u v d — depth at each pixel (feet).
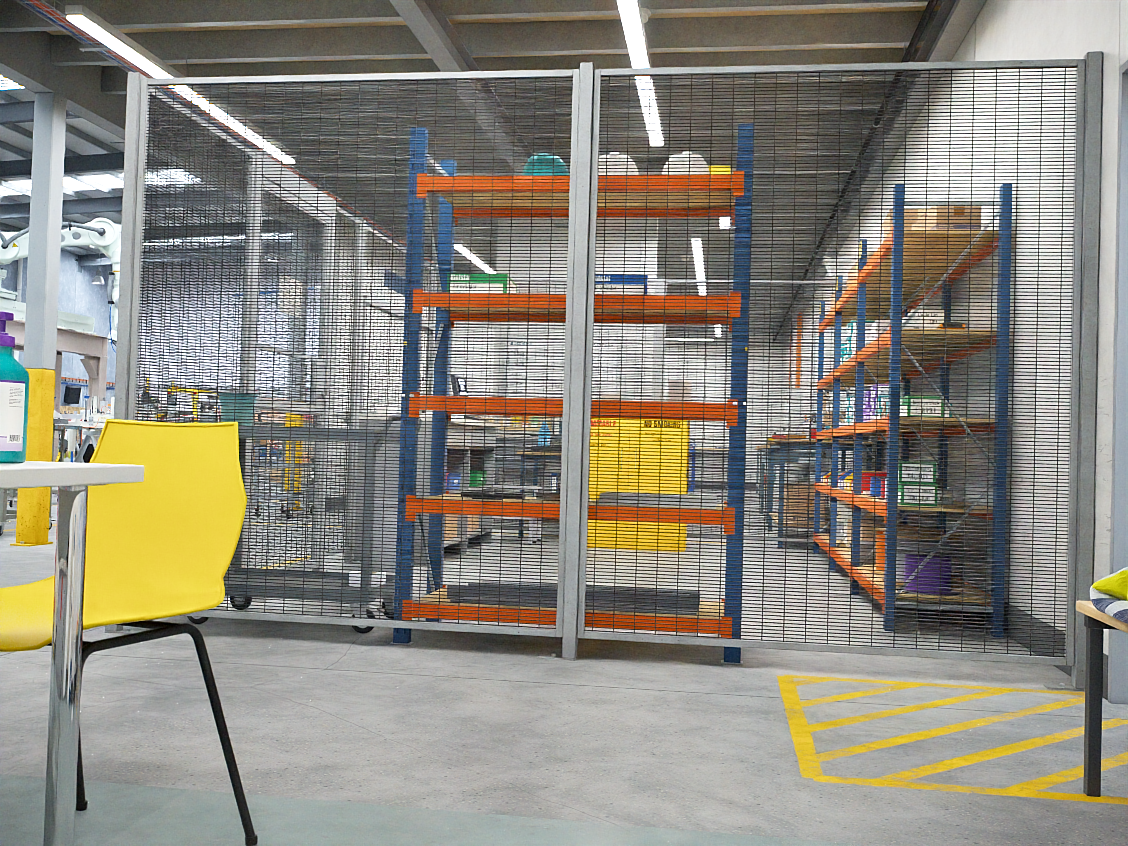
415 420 13.396
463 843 6.900
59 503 4.957
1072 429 12.241
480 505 13.567
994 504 15.712
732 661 13.058
